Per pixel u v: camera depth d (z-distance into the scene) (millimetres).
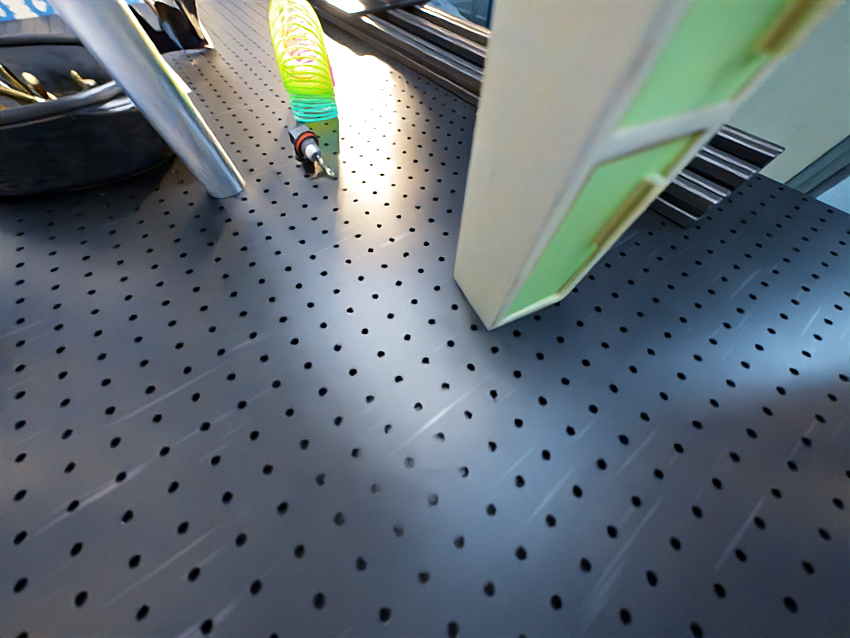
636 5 54
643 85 68
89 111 220
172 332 192
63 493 144
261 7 584
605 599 126
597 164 87
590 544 136
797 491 148
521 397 172
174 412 165
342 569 130
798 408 171
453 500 144
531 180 99
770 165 814
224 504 142
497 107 101
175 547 133
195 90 382
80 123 223
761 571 131
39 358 181
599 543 136
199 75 408
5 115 198
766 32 68
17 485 146
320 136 325
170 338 190
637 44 57
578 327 198
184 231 243
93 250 230
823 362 186
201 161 234
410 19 457
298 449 156
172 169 289
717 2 57
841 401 173
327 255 230
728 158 257
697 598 126
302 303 206
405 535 137
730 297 213
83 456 153
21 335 190
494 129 107
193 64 428
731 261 232
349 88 391
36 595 124
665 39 58
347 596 125
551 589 127
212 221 249
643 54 58
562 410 168
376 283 216
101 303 204
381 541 135
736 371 182
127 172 269
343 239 240
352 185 279
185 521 139
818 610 125
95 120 228
